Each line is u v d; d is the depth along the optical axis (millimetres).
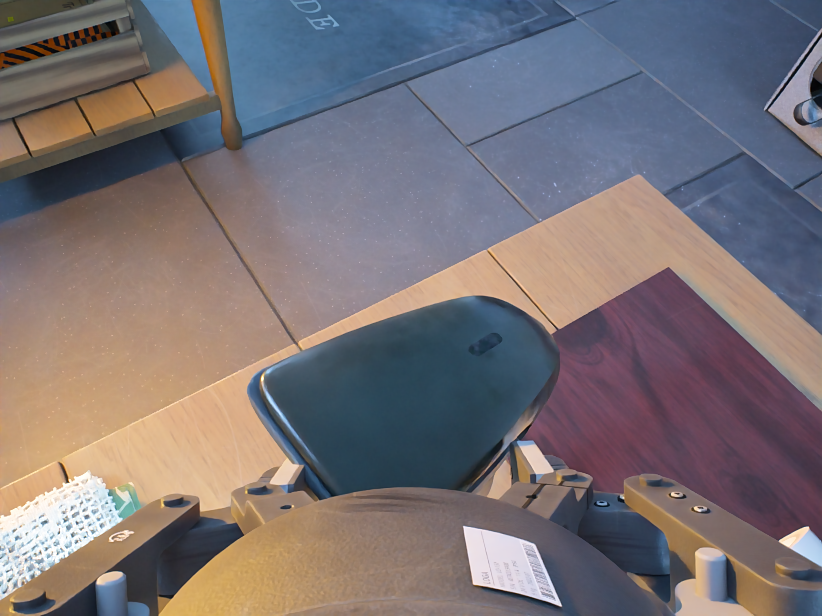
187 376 1347
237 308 1446
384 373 207
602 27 2136
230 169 1678
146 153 1691
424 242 1585
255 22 2030
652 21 2173
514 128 1836
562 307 565
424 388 206
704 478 483
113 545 134
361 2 2126
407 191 1675
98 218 1562
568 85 1958
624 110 1910
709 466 489
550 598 57
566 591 60
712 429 506
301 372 204
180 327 1410
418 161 1738
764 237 1665
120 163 1665
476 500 78
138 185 1628
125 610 119
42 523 410
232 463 470
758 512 472
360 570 59
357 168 1710
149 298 1446
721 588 116
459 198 1673
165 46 1634
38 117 1465
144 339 1388
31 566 396
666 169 1783
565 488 140
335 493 183
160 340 1390
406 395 203
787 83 1880
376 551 62
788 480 487
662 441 498
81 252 1504
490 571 59
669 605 138
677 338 551
